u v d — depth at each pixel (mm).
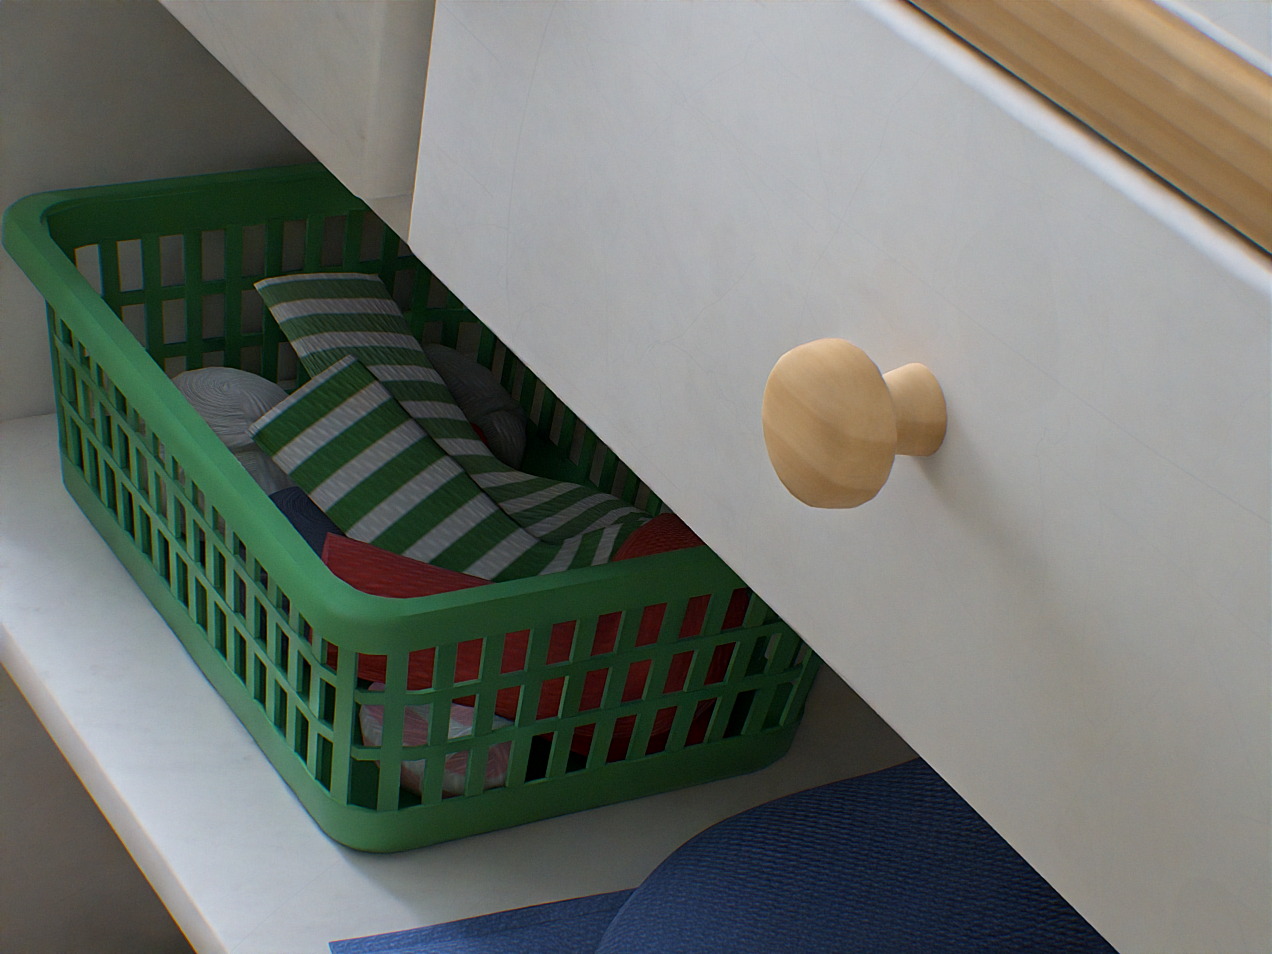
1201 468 540
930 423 599
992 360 585
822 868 1058
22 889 1394
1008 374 582
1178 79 535
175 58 1228
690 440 680
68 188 1233
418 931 1023
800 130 628
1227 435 533
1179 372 541
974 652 604
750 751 1119
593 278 705
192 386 1200
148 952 1450
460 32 741
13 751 1355
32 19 1189
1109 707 571
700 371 673
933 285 598
